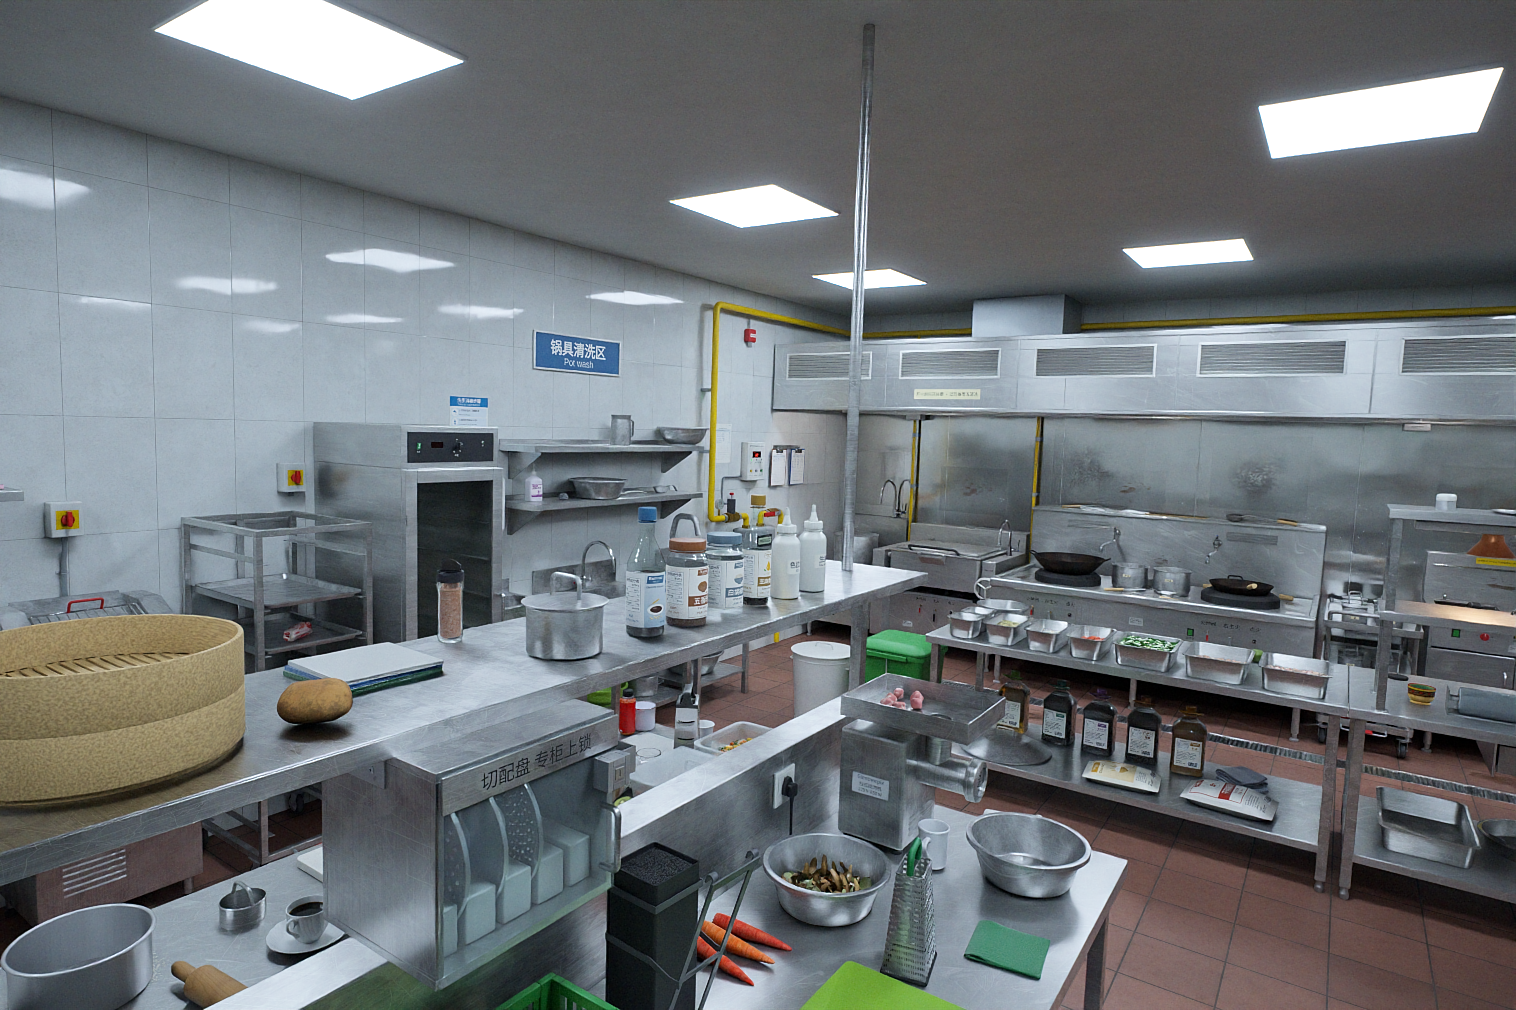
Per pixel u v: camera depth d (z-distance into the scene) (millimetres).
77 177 3174
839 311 7736
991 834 2128
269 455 3815
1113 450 6833
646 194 4000
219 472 3651
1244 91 2616
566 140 3268
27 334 3090
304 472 3877
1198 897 3479
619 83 2704
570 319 5210
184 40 2460
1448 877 3302
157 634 1085
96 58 2636
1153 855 3819
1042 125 2954
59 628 1033
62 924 1583
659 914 1420
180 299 3481
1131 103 2737
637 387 5743
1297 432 6124
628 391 5674
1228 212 3998
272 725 1067
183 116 3133
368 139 3329
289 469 3820
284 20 2322
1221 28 2222
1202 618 5547
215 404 3618
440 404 4511
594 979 1592
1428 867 3376
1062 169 3433
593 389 5412
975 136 3084
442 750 1081
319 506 3949
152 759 880
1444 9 2091
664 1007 1448
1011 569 6899
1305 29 2213
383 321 4213
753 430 6898
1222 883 3596
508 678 1291
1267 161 3258
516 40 2421
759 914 1840
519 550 5020
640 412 5786
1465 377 4571
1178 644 3973
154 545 3471
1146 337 5445
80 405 3234
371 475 3697
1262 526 6105
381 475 3654
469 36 2405
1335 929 3280
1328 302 5981
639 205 4205
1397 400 4740
